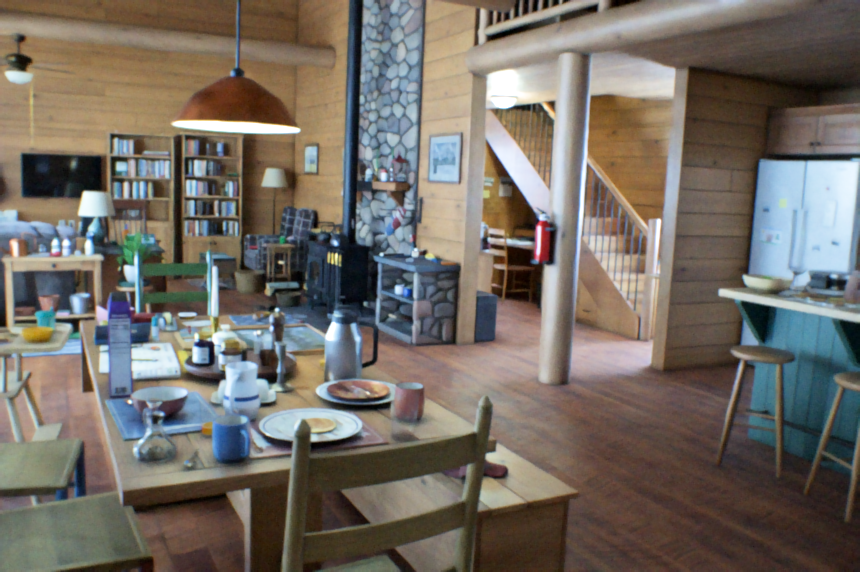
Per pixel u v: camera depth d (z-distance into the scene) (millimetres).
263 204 10804
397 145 7683
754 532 3167
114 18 9521
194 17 9980
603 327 7780
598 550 2965
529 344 6884
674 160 5864
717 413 4924
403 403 2098
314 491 1293
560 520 2413
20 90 9141
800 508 3430
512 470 2579
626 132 8703
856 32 4208
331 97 9494
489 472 2515
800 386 4113
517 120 9858
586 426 4546
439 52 6917
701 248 6066
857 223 5508
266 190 10795
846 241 5521
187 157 10201
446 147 6823
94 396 4689
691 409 4995
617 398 5195
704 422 4716
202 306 8109
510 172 9202
